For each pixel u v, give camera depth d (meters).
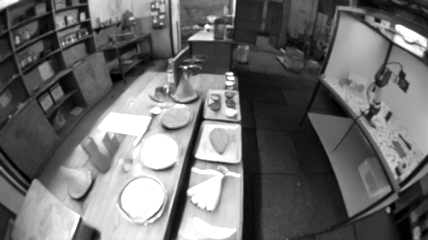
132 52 3.467
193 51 2.000
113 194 0.418
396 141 0.527
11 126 0.575
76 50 1.708
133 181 0.374
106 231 0.256
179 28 3.371
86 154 0.534
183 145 0.510
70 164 0.475
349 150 1.168
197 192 0.422
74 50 1.664
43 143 1.067
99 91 2.147
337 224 0.724
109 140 0.571
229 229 0.344
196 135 0.665
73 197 0.350
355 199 0.746
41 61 1.070
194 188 0.431
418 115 0.460
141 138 0.637
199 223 0.355
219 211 0.408
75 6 1.223
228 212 0.404
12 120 0.591
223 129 0.667
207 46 1.932
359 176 0.905
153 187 0.359
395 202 0.597
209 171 0.517
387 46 0.813
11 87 0.633
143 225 0.293
